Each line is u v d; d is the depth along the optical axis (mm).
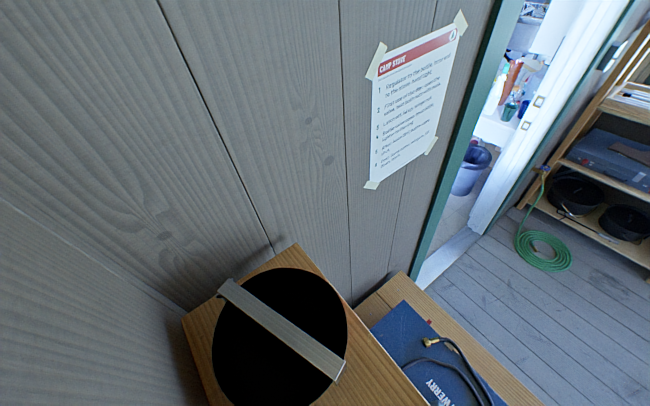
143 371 250
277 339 309
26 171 227
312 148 418
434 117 592
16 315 164
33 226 225
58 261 229
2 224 195
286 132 370
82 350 196
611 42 1082
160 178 300
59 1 186
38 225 232
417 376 763
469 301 1771
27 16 181
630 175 1572
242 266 483
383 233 811
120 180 276
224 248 427
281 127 360
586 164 1721
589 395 1400
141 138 265
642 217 1804
